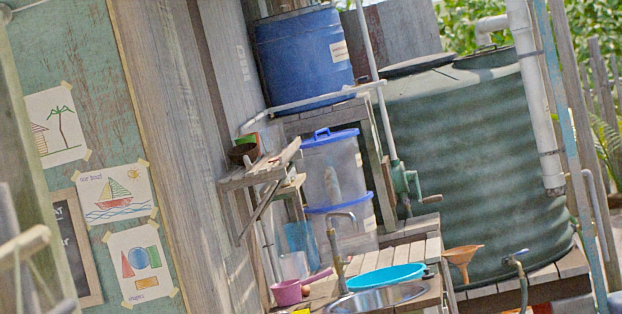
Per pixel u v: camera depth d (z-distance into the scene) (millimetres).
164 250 4324
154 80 4089
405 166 7145
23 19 4233
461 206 7131
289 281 5694
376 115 7140
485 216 7139
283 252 6424
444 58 7420
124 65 4222
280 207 6640
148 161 4275
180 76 4933
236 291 5100
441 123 7052
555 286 7200
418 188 6828
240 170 5267
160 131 4109
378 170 6700
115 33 4206
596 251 7053
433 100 7042
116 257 4346
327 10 6711
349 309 5456
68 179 4317
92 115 4267
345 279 5917
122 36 4082
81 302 4355
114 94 4245
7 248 2049
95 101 4257
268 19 6686
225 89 5822
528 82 6973
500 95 7107
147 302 4365
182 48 5096
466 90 7046
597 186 8349
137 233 4321
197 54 5370
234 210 5429
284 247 6488
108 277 4365
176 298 4351
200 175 4906
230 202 5185
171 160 4125
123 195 4303
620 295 6818
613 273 8434
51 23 4225
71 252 4338
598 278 7079
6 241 2176
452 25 18506
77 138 4285
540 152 7049
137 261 4340
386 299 5474
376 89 6790
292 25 6649
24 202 2733
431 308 5085
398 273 5839
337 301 5432
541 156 7047
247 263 5459
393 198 6719
